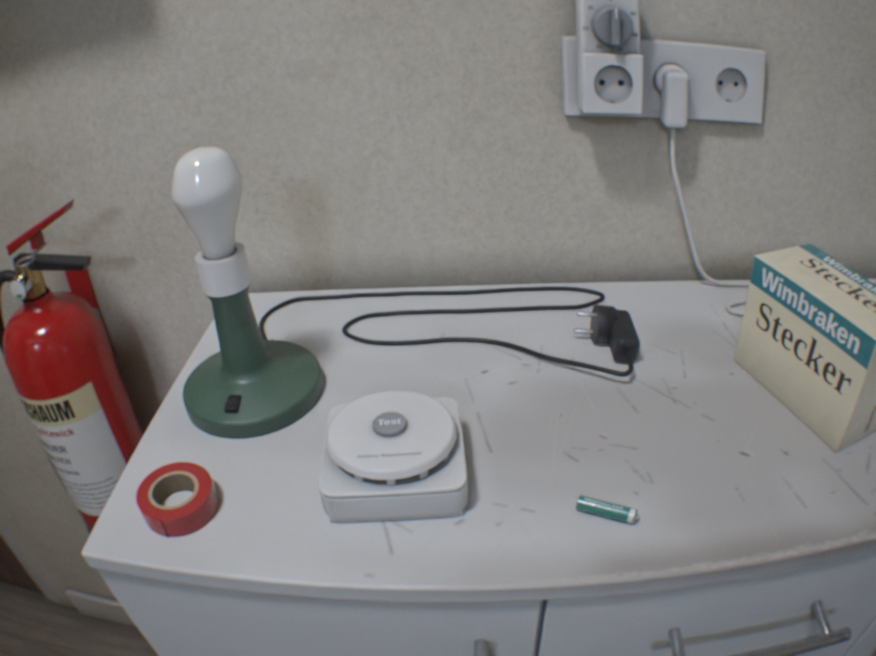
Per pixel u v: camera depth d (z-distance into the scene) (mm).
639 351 576
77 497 728
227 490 449
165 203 692
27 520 1051
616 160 643
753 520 384
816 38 546
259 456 483
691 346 576
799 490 400
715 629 402
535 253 704
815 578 372
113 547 395
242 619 413
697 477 429
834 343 415
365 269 725
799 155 619
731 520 388
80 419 672
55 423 659
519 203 675
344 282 735
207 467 472
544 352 586
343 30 588
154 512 403
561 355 580
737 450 447
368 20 582
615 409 507
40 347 621
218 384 525
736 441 456
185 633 437
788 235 670
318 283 737
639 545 382
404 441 424
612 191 661
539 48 588
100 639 1153
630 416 497
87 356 664
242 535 410
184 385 543
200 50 599
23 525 1063
